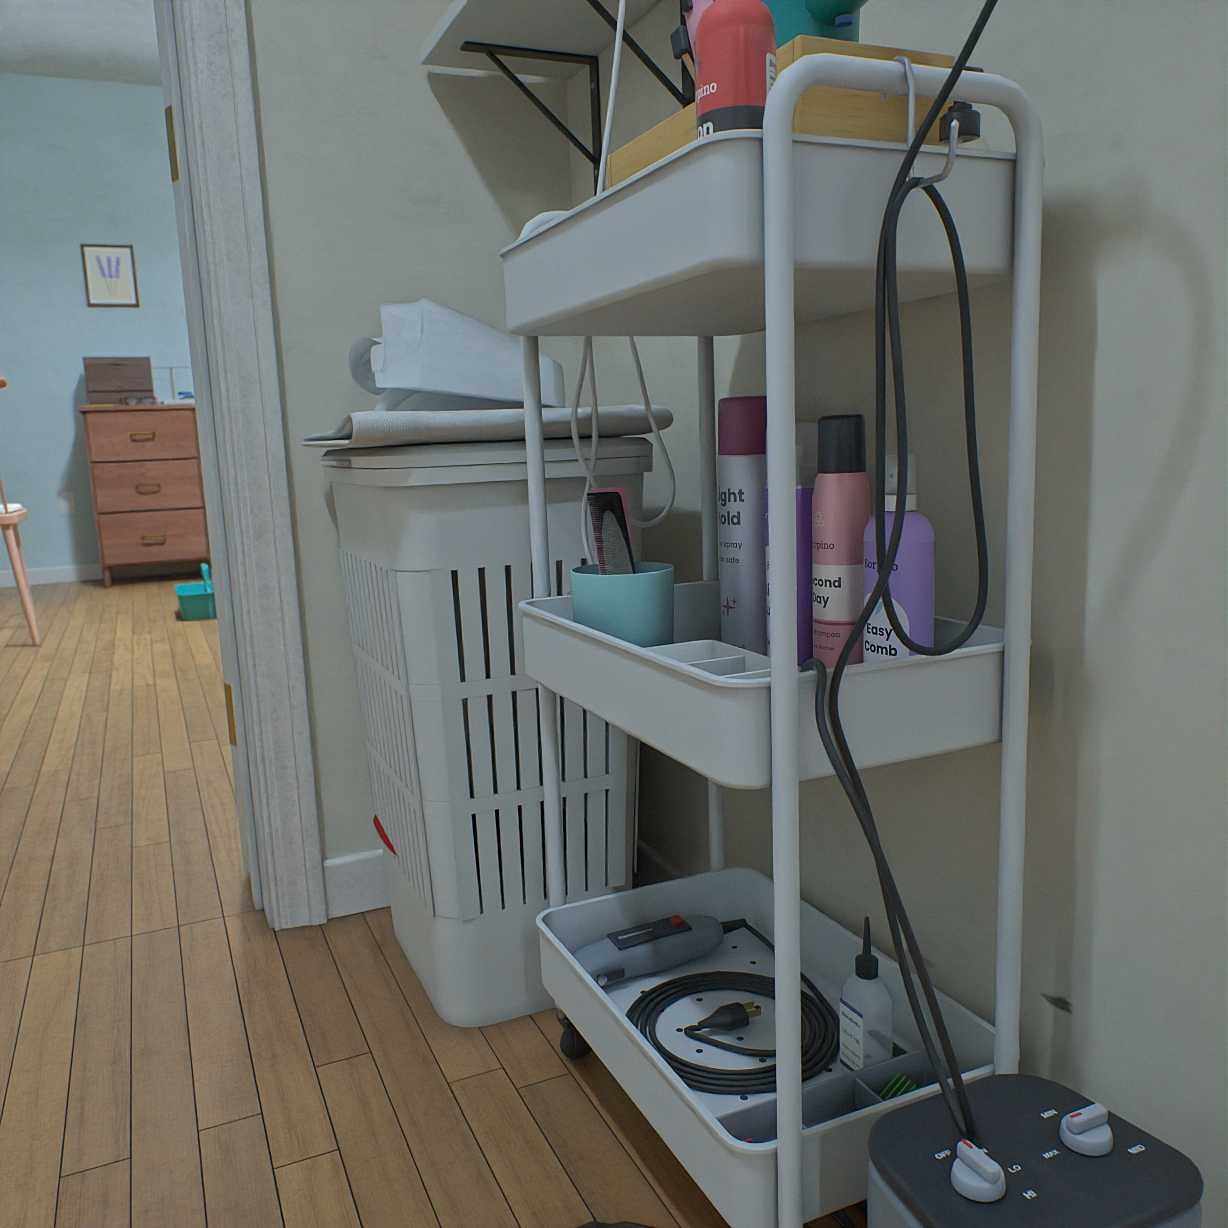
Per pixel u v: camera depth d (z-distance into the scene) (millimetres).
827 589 820
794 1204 668
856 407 907
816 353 952
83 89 5136
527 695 1083
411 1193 885
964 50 554
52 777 2086
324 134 1278
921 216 623
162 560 5130
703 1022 910
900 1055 815
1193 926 657
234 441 1280
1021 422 659
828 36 712
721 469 933
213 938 1365
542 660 913
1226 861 632
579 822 1135
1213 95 590
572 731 1111
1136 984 701
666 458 1039
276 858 1369
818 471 819
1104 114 655
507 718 1078
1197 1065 665
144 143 5273
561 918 1027
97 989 1247
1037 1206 556
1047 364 715
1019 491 666
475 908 1103
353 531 1188
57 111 5105
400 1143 949
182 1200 888
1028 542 671
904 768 899
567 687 864
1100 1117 601
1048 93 691
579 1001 918
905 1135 616
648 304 739
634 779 1175
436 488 1004
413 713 1063
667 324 878
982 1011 841
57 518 5346
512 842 1107
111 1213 876
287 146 1264
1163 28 613
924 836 884
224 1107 1012
